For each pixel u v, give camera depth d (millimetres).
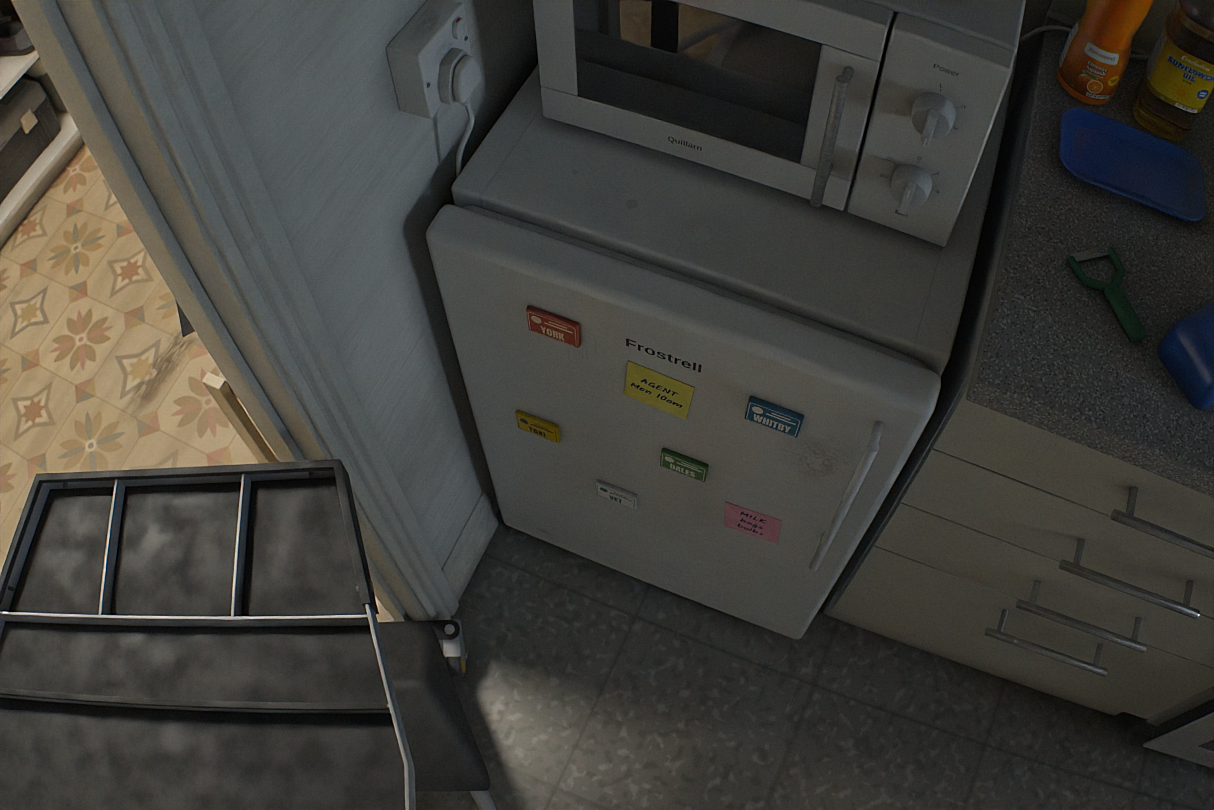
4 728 875
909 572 1290
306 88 781
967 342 1012
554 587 1708
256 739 882
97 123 617
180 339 1986
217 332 856
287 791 857
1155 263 912
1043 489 986
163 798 848
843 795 1506
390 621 1681
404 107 938
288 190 816
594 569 1722
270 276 814
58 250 2130
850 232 1008
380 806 851
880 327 949
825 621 1661
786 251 997
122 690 903
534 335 1107
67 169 2267
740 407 1048
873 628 1631
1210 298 890
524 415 1285
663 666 1632
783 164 984
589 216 1025
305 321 894
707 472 1210
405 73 892
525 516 1633
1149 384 841
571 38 957
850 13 792
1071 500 979
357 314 1022
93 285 2070
